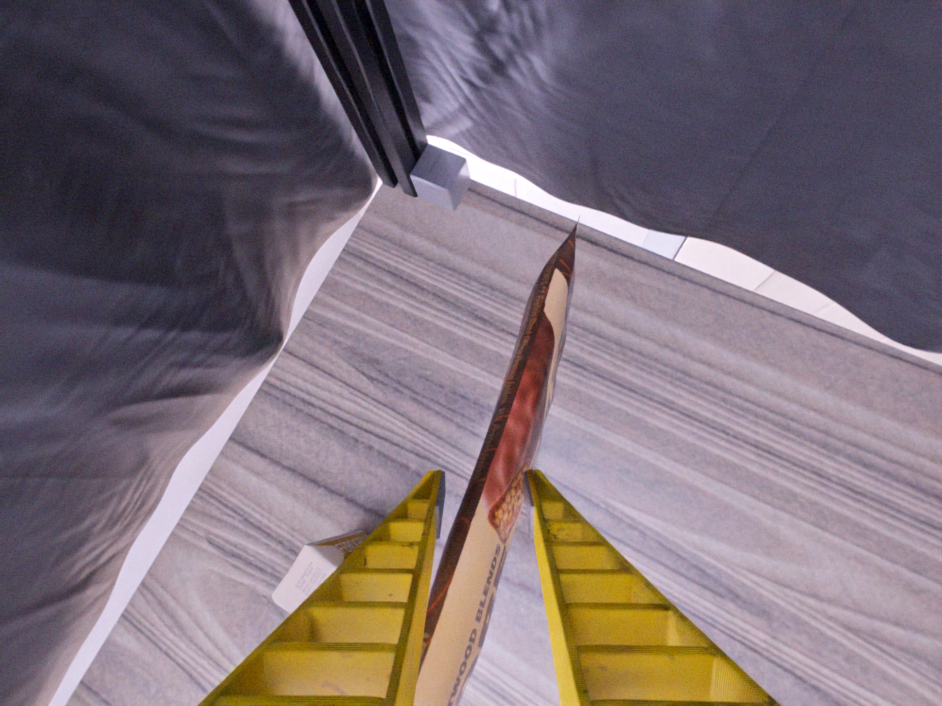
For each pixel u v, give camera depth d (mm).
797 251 387
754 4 235
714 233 420
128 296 302
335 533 420
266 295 430
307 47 352
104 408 339
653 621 93
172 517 1036
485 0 315
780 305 415
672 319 424
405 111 401
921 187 287
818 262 384
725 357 411
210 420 448
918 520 367
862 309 394
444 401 433
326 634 96
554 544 115
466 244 465
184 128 305
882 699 346
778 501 382
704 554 380
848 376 396
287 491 433
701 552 381
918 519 367
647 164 367
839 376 396
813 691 352
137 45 259
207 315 365
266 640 87
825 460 384
